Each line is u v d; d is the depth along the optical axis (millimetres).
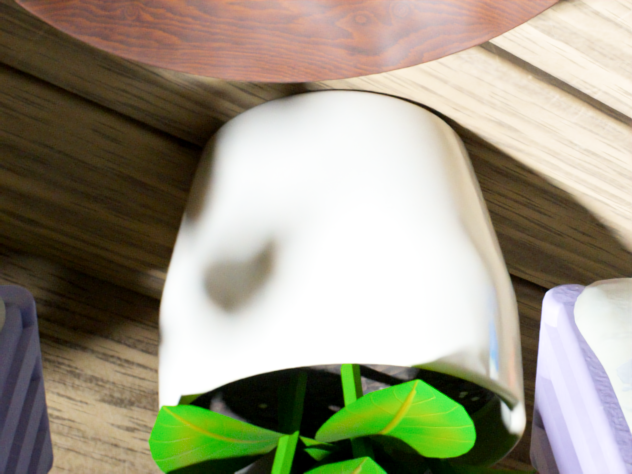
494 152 523
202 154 489
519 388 457
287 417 444
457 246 451
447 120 503
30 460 97
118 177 510
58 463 520
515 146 521
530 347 661
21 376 92
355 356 414
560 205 558
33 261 553
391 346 418
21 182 506
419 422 412
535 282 609
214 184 464
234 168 461
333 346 414
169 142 498
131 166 506
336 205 440
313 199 441
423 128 481
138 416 559
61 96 468
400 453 518
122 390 559
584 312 100
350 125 466
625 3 459
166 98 474
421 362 421
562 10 459
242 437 425
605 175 543
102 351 560
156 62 376
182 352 433
